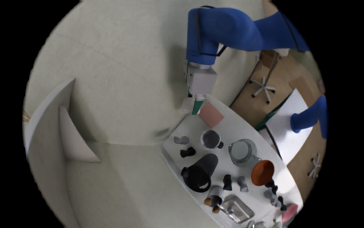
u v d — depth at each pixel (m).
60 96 0.053
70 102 0.117
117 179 0.207
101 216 0.069
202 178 0.192
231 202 0.253
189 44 0.139
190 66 0.187
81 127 0.178
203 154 0.412
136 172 0.287
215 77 0.178
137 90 0.248
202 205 0.288
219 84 0.515
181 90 0.361
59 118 0.064
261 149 0.257
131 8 0.063
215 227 0.175
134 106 0.278
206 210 0.264
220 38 0.078
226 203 0.265
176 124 0.517
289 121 0.208
